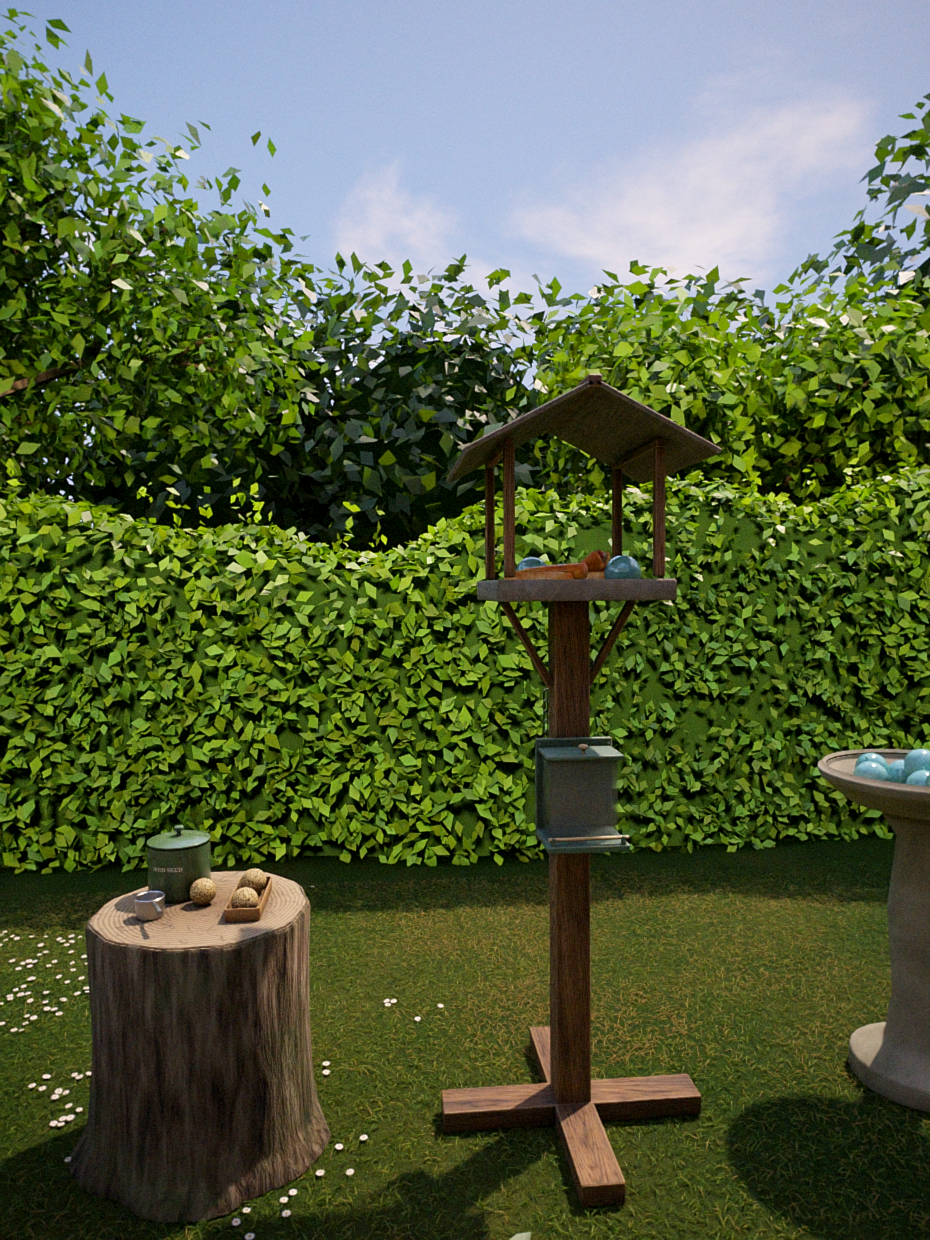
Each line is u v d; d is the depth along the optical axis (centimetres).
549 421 191.3
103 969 169.7
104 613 367.6
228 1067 167.6
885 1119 190.7
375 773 365.0
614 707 387.9
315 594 370.8
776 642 396.3
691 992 252.5
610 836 174.6
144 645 358.2
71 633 358.0
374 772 377.3
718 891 335.6
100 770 371.8
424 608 366.5
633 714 378.5
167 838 192.7
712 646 387.2
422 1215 162.8
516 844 373.0
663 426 168.4
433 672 376.1
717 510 400.8
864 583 393.7
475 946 285.3
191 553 380.8
